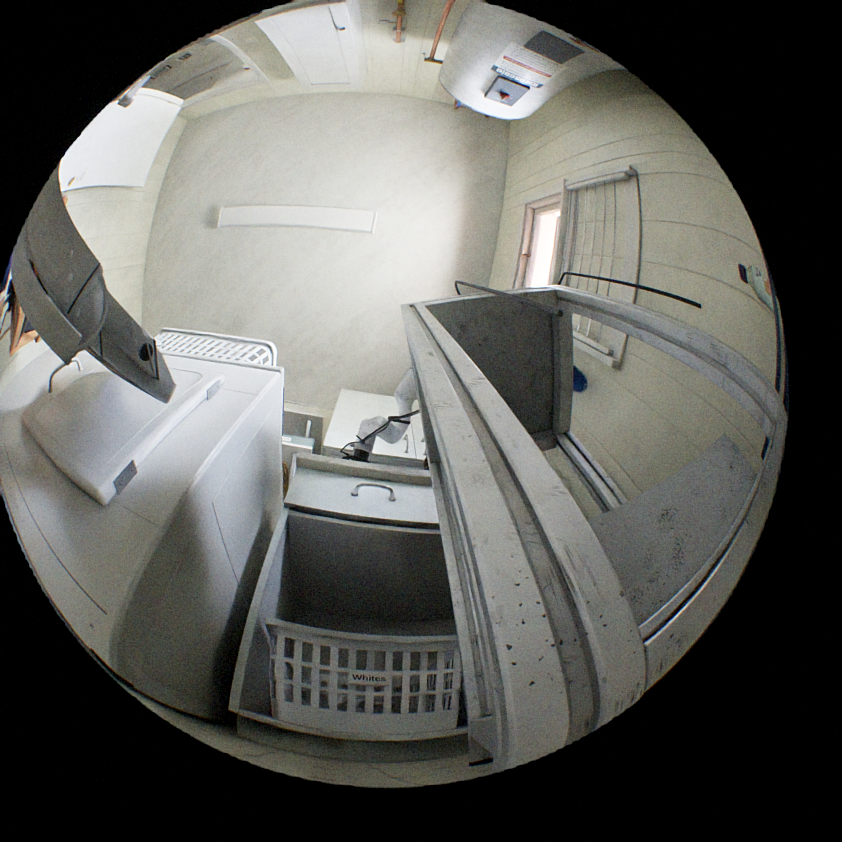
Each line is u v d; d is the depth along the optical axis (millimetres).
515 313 607
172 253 1999
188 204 1840
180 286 2119
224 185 1815
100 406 384
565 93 690
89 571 133
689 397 454
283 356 2372
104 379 474
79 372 460
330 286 2182
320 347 2350
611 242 785
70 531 156
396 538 748
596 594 53
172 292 2132
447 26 401
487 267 2126
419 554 776
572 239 1042
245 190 1856
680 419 482
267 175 1821
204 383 572
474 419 173
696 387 428
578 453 588
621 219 696
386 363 2401
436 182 1885
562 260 1161
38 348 756
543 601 60
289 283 2165
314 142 1729
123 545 208
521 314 608
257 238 2021
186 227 1924
